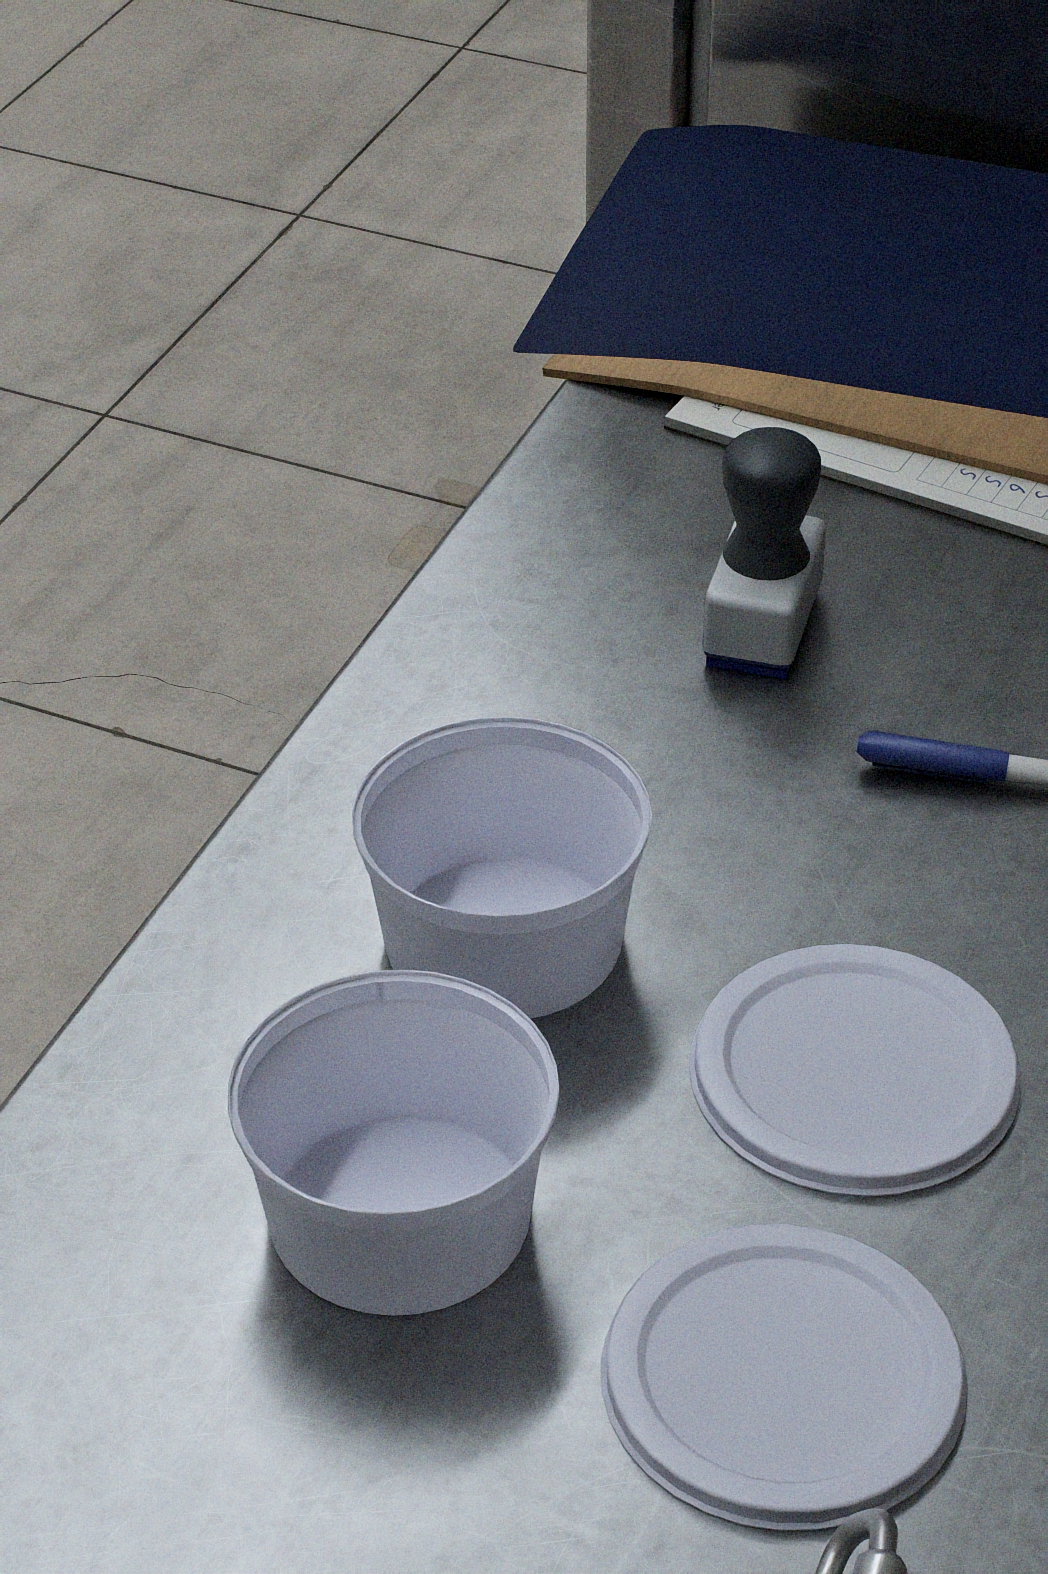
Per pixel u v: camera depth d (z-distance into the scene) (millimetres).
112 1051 923
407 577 2551
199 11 3364
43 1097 909
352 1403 820
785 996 933
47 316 2875
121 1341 837
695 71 1411
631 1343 826
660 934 962
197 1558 783
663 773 1023
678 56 1398
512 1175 811
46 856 2282
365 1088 891
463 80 3236
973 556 1117
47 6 3375
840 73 1363
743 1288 844
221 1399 822
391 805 951
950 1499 795
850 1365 823
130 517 2621
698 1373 822
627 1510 793
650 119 1424
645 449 1172
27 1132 898
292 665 2460
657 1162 887
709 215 1299
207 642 2484
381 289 2909
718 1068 906
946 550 1120
